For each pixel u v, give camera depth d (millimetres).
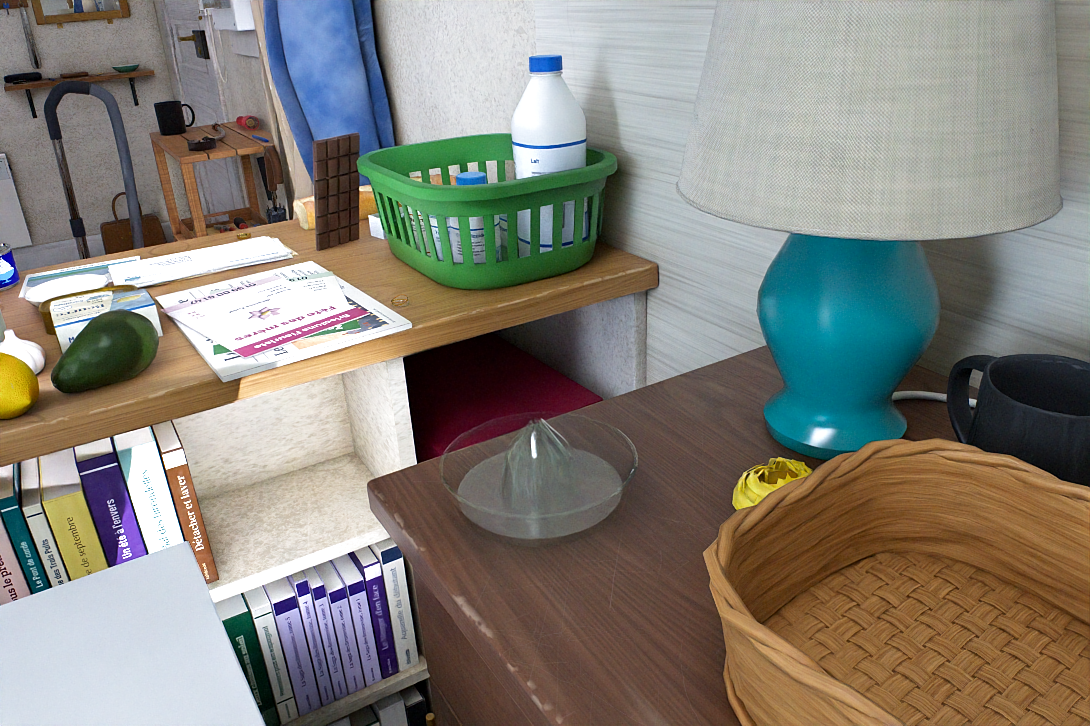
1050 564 429
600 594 467
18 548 772
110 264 1137
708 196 502
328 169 1087
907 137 426
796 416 593
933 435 606
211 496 1048
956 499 459
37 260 4024
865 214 440
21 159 3857
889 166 430
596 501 551
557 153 957
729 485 560
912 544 477
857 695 300
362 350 854
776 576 432
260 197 2930
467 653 550
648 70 951
